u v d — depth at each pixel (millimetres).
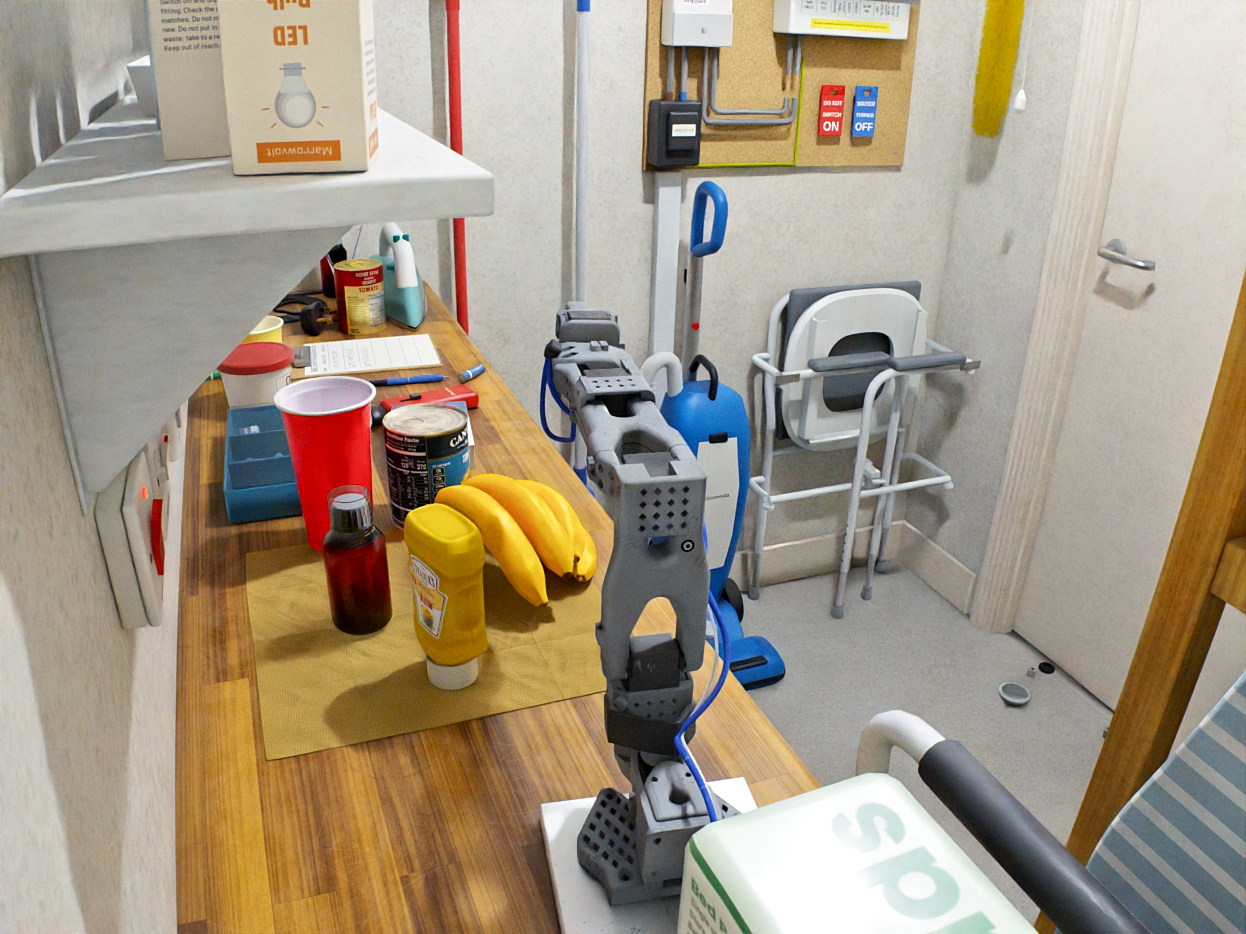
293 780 676
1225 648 1805
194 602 876
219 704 747
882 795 409
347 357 1483
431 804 662
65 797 369
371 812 652
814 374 2173
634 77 1908
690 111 1908
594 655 824
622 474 545
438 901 586
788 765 707
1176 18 1695
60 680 398
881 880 366
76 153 514
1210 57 1644
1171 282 1823
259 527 1007
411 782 681
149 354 491
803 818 397
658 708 607
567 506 927
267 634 834
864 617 2467
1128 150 1866
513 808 662
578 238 1943
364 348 1522
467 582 722
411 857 617
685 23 1818
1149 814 660
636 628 863
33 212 367
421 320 1652
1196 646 696
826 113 2058
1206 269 1740
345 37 403
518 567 848
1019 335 2179
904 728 571
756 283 2211
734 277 2184
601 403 656
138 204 381
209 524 1009
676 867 553
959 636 2394
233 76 402
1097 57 1820
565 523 907
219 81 467
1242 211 1644
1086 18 1817
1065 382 2110
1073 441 2137
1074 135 1908
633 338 2154
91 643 474
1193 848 623
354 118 418
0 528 344
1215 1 1608
